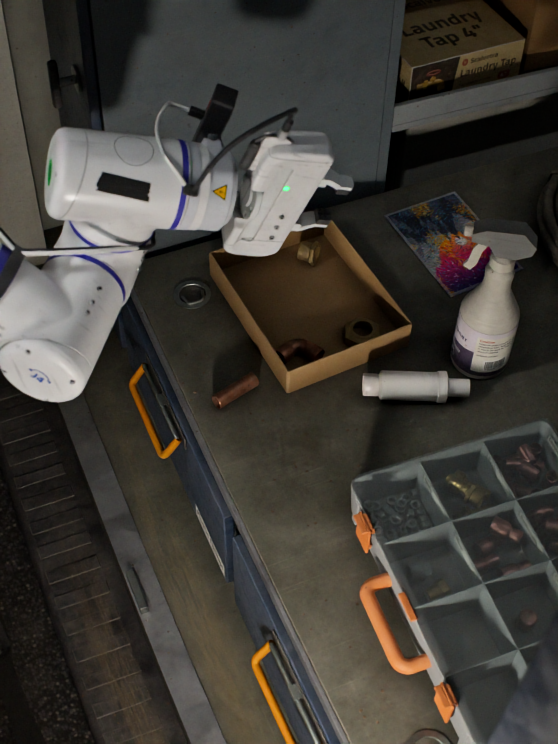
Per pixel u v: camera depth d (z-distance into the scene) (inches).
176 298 66.96
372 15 62.60
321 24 61.60
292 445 60.45
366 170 72.43
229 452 60.03
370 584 53.21
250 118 64.84
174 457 68.27
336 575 55.44
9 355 44.17
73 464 74.54
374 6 62.14
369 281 66.94
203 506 63.49
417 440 60.91
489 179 75.02
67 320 44.56
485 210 72.99
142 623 63.41
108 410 73.25
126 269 47.98
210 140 46.59
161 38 57.84
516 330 61.57
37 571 69.58
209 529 64.06
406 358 64.62
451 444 60.80
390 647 51.10
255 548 56.41
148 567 65.75
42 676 83.82
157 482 69.78
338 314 66.47
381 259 69.73
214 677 61.51
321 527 57.21
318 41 62.47
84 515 72.01
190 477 64.69
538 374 64.15
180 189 45.03
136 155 44.39
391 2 62.41
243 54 60.98
